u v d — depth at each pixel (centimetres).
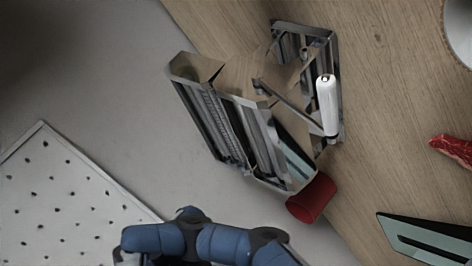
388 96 46.3
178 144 67.8
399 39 38.8
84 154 58.8
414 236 69.6
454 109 42.0
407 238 73.3
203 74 45.2
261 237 13.3
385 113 49.1
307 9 42.7
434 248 68.5
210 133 58.4
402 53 40.0
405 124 48.6
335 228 93.8
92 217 59.2
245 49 55.5
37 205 54.2
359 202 74.5
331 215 88.5
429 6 34.3
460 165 48.8
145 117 63.3
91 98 57.8
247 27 51.2
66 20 53.9
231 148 58.5
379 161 58.9
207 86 45.0
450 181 52.6
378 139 54.5
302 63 43.4
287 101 37.6
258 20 48.8
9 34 50.5
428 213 62.8
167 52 63.3
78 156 56.1
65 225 57.0
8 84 51.4
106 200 59.9
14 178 51.9
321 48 44.2
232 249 13.4
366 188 68.3
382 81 44.9
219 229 13.6
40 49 52.8
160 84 63.7
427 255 72.4
